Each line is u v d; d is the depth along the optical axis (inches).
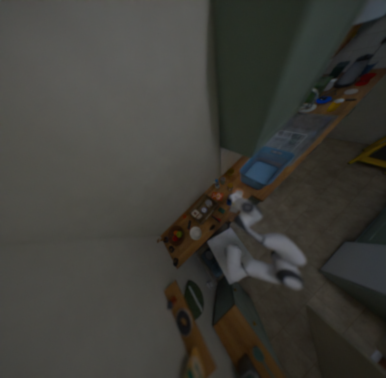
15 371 8.96
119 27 9.14
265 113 16.41
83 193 16.07
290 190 63.37
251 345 25.68
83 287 16.38
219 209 41.90
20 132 9.29
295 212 57.61
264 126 18.42
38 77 8.26
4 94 7.82
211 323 31.48
